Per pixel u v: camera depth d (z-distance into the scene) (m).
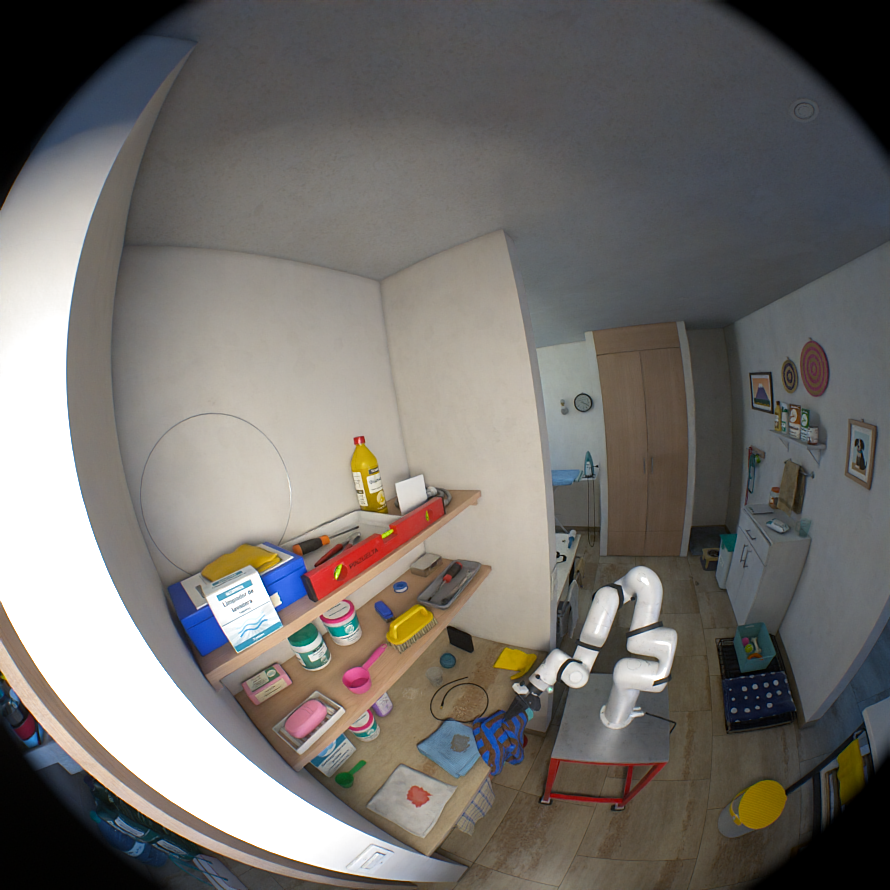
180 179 0.217
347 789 0.463
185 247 0.407
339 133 0.287
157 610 0.198
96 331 0.151
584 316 1.963
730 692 0.844
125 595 0.105
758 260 0.674
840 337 0.542
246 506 0.603
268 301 0.643
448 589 0.930
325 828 0.139
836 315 0.525
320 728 0.395
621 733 0.588
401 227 0.669
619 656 1.607
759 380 1.628
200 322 0.488
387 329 1.044
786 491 1.195
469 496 0.948
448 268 0.865
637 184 0.460
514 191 0.549
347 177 0.417
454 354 0.931
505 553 1.005
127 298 0.314
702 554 2.362
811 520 0.933
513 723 0.688
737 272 0.860
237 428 0.593
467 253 0.819
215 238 0.440
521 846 0.489
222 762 0.102
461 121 0.308
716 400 2.463
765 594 1.113
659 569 2.425
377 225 0.635
